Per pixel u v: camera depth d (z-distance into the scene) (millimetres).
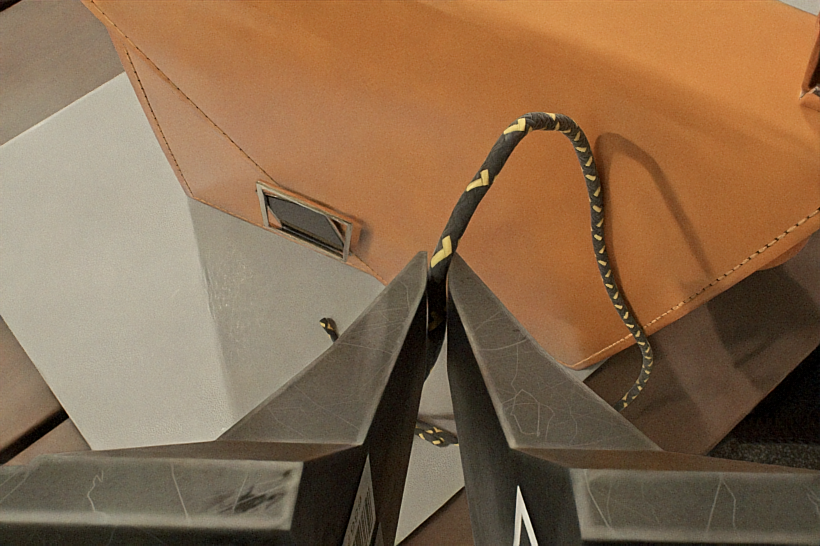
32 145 320
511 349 92
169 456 55
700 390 318
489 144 175
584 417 78
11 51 338
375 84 172
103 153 322
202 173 281
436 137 181
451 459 296
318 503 58
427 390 303
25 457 287
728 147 145
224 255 313
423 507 289
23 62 337
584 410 79
